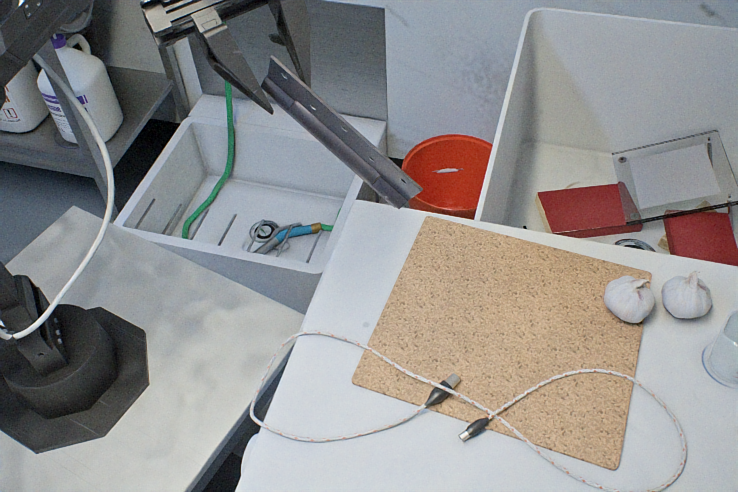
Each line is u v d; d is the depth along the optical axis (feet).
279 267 5.799
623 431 2.276
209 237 6.997
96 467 2.880
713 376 2.403
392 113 6.856
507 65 6.104
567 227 4.436
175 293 3.437
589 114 4.783
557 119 4.879
